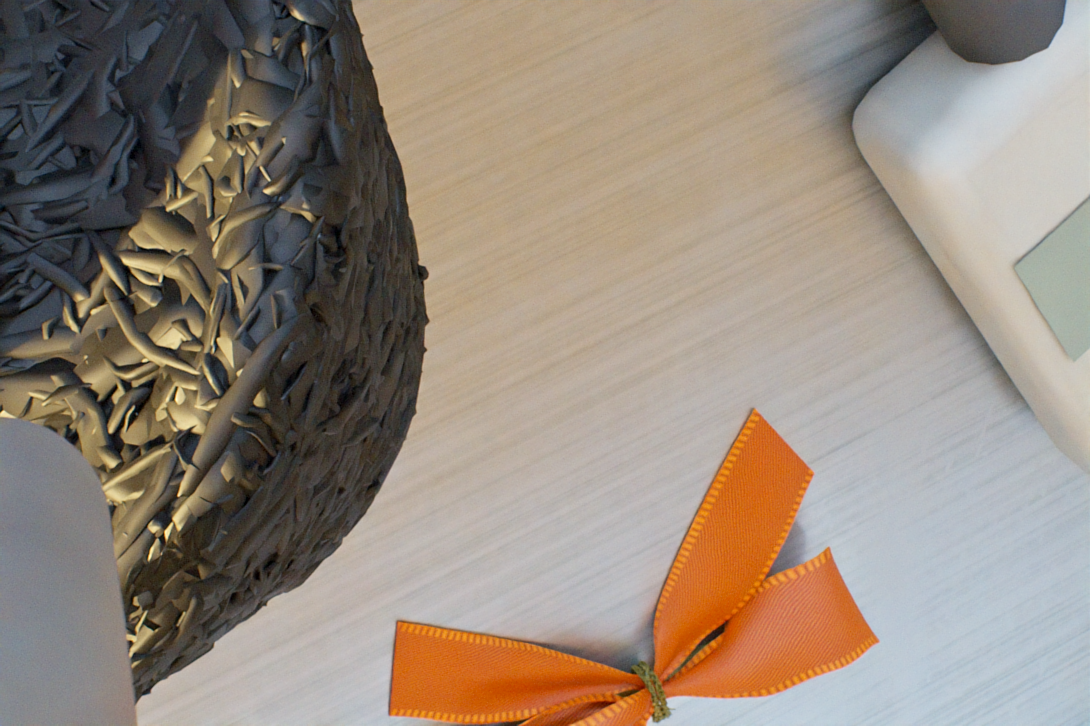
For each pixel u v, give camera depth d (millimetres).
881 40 304
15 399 199
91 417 197
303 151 194
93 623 83
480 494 311
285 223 193
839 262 319
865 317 326
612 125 292
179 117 199
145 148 201
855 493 341
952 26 291
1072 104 296
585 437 314
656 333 311
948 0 287
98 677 79
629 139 294
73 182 201
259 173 194
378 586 311
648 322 310
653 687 333
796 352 323
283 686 312
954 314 333
